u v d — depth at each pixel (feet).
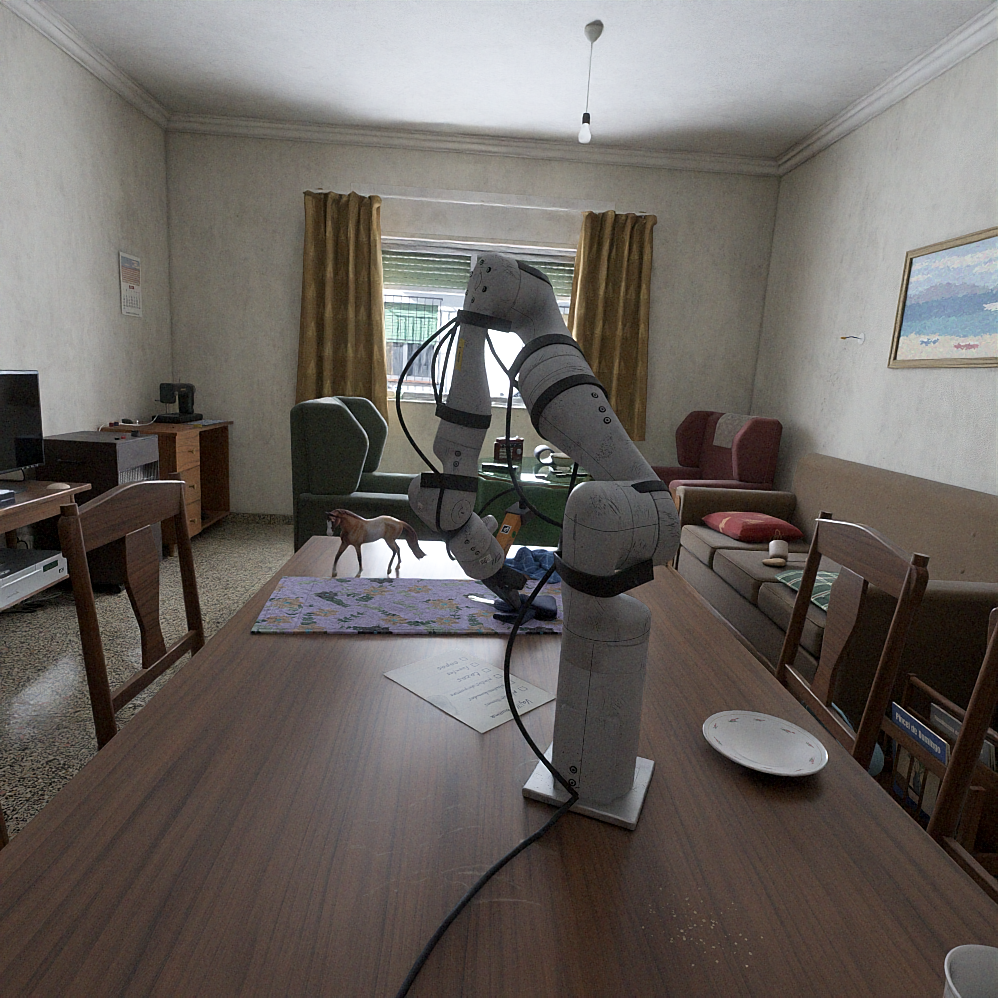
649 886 1.932
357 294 14.922
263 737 2.572
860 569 4.261
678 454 15.389
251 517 16.041
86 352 11.924
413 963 1.635
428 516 3.161
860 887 1.979
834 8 8.816
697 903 1.879
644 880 1.954
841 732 4.160
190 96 13.162
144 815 2.099
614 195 14.930
